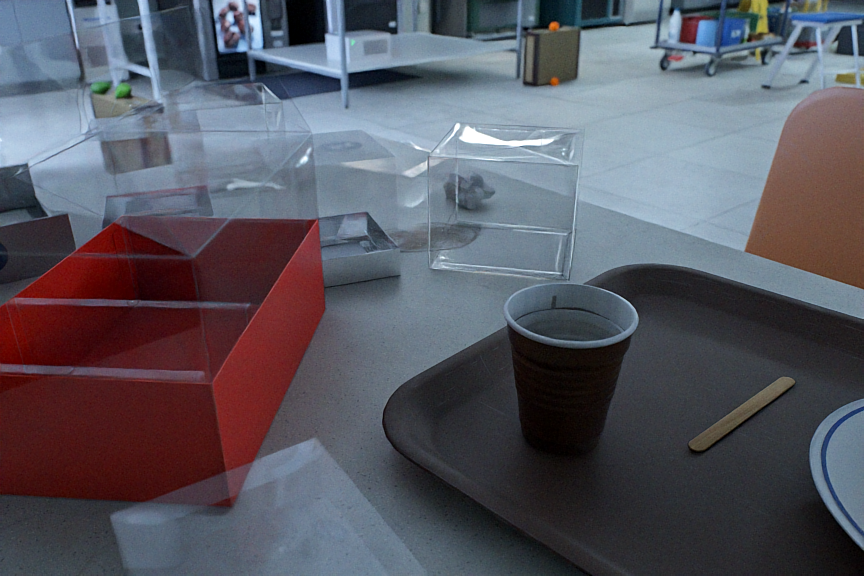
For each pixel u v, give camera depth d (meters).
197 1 5.331
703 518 0.359
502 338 0.488
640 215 2.879
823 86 4.796
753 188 3.165
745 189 3.154
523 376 0.389
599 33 8.012
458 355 0.468
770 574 0.328
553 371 0.372
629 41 7.407
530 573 0.334
